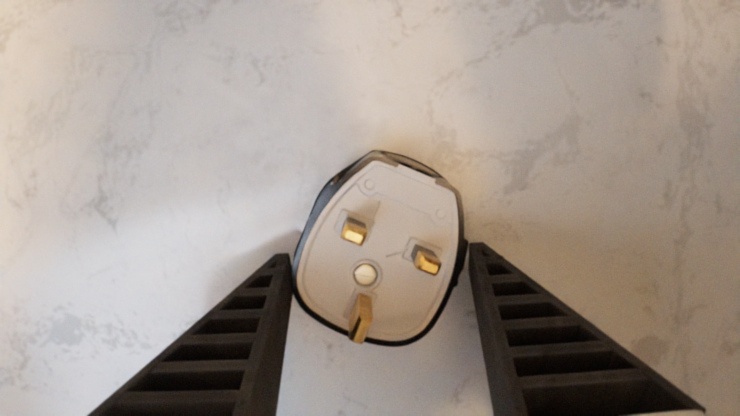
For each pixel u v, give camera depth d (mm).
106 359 200
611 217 199
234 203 194
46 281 196
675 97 194
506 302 146
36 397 201
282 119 191
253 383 126
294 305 200
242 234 196
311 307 176
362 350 203
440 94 192
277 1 186
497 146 195
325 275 175
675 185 199
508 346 131
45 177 191
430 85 191
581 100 193
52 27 184
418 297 177
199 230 195
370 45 189
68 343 199
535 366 130
